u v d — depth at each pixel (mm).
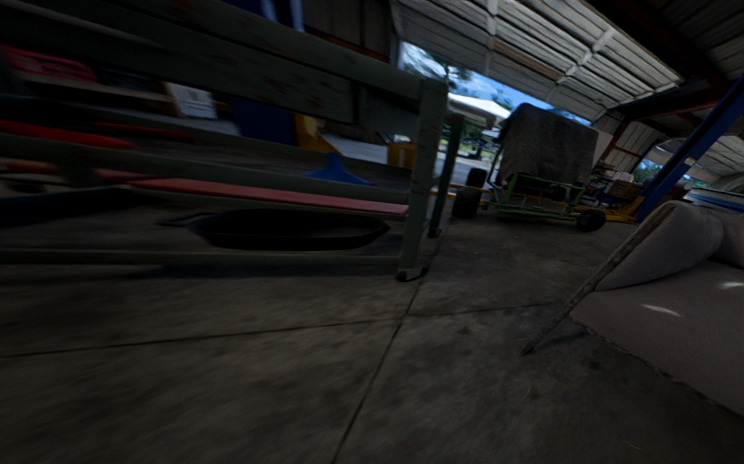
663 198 3059
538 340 481
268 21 264
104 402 294
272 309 480
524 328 618
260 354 393
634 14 2576
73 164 298
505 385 452
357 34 3370
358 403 362
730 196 3964
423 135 397
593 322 382
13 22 220
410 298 616
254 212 594
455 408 391
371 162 704
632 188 3140
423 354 470
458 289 708
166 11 240
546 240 1392
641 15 2604
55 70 1444
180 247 469
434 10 2905
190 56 266
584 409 446
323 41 288
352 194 437
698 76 3405
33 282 411
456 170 3586
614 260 328
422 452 326
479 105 6255
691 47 2984
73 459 248
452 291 691
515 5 2409
